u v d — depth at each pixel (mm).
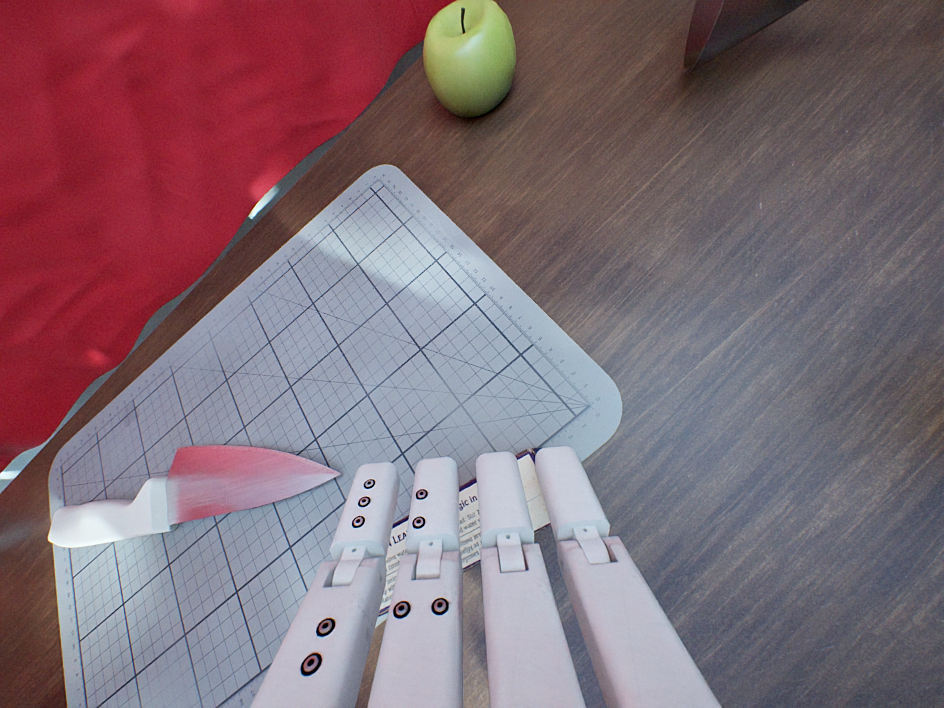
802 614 143
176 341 319
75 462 308
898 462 148
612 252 216
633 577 69
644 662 54
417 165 291
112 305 313
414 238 264
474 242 250
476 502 125
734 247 195
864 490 148
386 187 290
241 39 253
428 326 237
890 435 151
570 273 220
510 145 267
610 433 183
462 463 203
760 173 203
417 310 244
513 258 236
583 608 66
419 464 108
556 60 279
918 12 202
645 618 61
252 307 297
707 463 169
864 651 134
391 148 307
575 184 239
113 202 260
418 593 70
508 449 197
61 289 280
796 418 163
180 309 331
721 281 192
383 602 125
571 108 260
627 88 250
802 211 189
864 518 146
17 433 314
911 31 200
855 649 135
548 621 62
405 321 244
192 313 324
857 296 170
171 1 222
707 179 211
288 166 339
